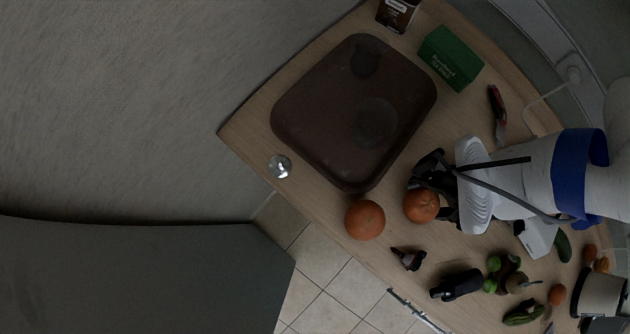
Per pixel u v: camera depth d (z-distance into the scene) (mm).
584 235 362
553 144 114
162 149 311
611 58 126
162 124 278
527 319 293
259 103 409
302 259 1212
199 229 578
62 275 120
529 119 424
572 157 91
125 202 295
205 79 295
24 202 106
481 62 375
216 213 709
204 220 657
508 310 334
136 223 353
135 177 288
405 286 351
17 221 88
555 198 112
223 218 805
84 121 158
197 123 349
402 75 424
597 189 67
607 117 62
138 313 186
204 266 431
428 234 369
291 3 312
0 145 58
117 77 169
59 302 94
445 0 422
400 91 416
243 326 342
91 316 122
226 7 226
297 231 1241
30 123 91
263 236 1156
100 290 160
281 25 340
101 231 234
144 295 221
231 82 351
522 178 145
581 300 277
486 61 451
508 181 159
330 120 401
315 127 398
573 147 91
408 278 354
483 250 362
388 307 1161
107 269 195
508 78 430
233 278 490
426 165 274
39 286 81
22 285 59
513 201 142
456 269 356
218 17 230
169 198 413
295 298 1168
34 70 72
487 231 370
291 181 383
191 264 395
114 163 233
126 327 153
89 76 136
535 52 326
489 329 327
